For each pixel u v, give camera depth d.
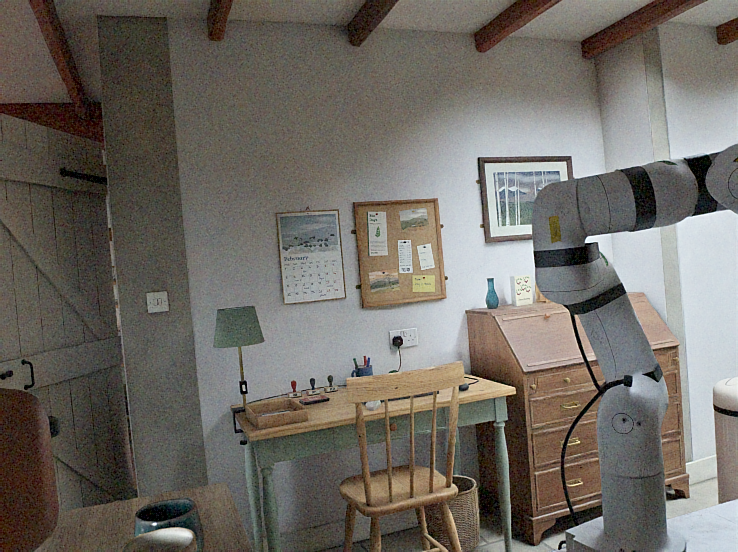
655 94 3.036
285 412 2.342
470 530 2.604
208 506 0.999
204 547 0.843
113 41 2.480
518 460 2.671
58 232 2.581
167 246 2.544
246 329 2.398
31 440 0.281
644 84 3.030
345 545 2.352
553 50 3.246
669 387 2.874
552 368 2.633
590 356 2.710
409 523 2.887
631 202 0.720
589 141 3.317
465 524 2.590
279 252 2.701
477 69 3.079
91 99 3.566
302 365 2.738
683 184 0.690
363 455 2.036
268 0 2.496
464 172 3.042
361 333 2.839
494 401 2.470
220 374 2.612
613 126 3.266
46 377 2.402
